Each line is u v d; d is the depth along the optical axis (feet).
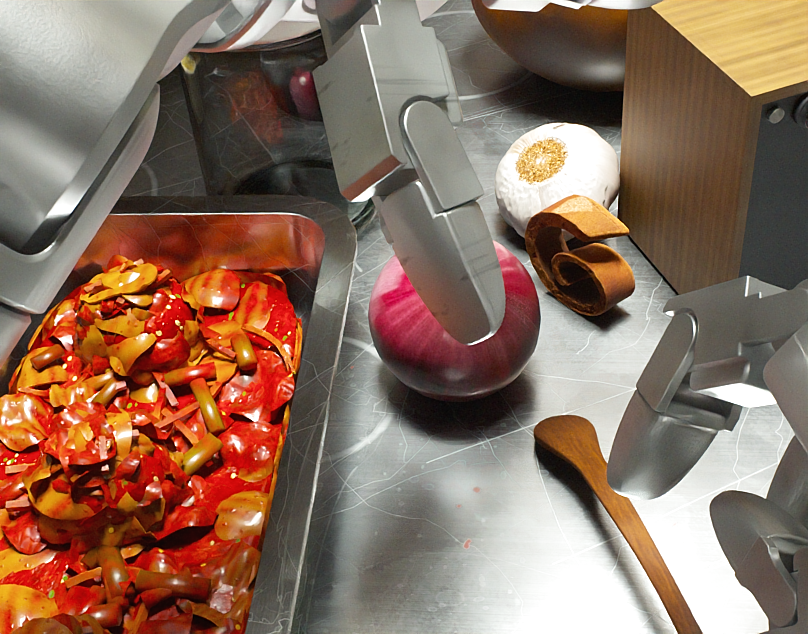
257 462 1.564
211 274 1.825
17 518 1.539
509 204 1.889
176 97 2.330
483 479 1.604
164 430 1.622
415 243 1.021
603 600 1.457
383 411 1.705
